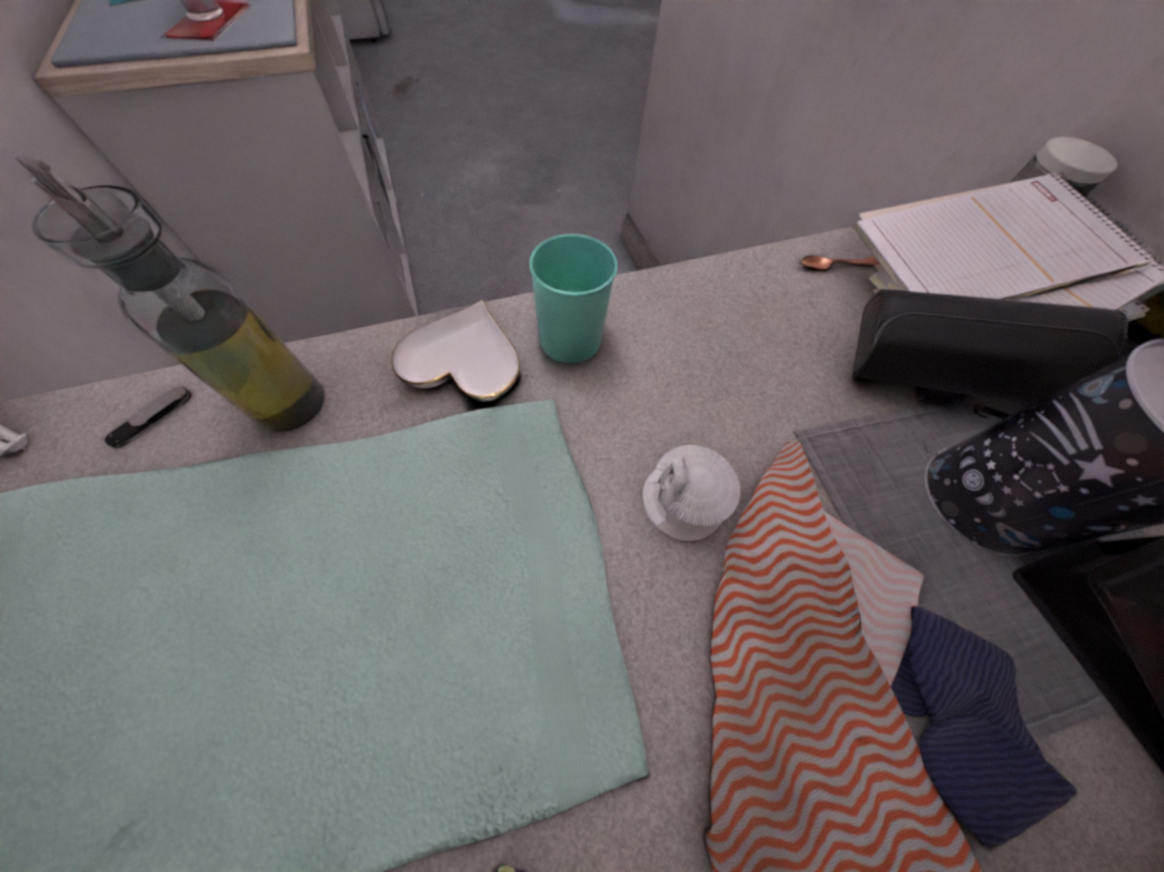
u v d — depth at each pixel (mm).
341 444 369
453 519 343
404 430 377
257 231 1052
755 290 484
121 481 347
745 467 378
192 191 939
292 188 995
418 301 1665
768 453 385
